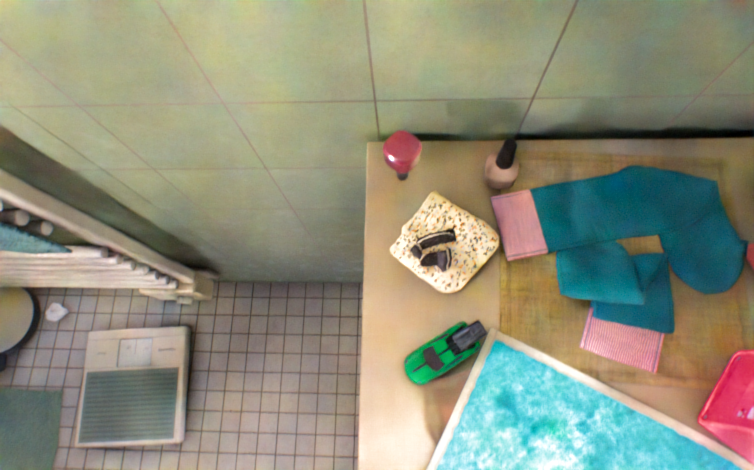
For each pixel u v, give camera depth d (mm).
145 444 1191
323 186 667
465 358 429
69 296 1369
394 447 425
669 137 515
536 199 480
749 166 480
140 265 869
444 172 499
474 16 351
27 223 625
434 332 452
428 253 427
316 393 1248
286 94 453
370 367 446
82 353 1318
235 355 1290
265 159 589
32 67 422
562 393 427
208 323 1320
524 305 453
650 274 440
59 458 1242
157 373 1237
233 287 1346
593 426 418
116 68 421
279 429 1228
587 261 449
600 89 434
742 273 448
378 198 495
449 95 449
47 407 1277
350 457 1199
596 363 434
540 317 449
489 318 453
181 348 1253
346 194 693
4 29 376
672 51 383
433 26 362
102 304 1355
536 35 369
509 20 355
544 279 459
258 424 1235
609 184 479
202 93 455
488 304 456
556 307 451
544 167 492
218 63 411
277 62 408
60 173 643
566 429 419
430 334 452
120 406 1218
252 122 504
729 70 405
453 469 414
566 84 428
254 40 382
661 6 338
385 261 475
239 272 1222
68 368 1309
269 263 1119
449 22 358
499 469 412
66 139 550
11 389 1297
